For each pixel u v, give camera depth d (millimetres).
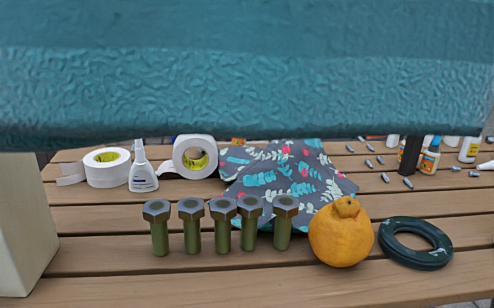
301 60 178
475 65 196
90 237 394
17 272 295
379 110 205
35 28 157
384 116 207
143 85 180
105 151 529
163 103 187
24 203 307
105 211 443
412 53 190
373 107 203
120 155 518
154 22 167
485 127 2039
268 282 340
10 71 167
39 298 310
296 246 391
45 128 184
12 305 301
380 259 373
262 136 199
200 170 521
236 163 575
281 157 490
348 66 186
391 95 201
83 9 155
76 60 165
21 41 160
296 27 171
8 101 176
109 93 177
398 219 415
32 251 319
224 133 197
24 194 307
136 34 166
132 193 485
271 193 475
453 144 669
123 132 191
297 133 201
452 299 331
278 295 325
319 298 322
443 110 209
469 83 202
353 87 194
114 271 350
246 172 492
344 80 190
